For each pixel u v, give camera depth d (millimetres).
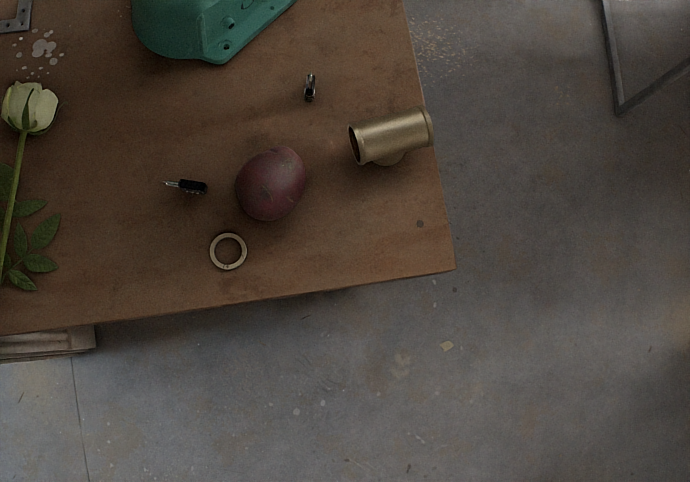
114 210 646
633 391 1556
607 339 1575
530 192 1627
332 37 705
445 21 1696
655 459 1528
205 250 648
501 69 1685
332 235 664
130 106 668
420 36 1679
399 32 715
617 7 1768
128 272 636
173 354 1467
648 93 1509
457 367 1526
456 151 1627
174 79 679
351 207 671
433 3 1703
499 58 1691
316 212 666
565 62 1711
